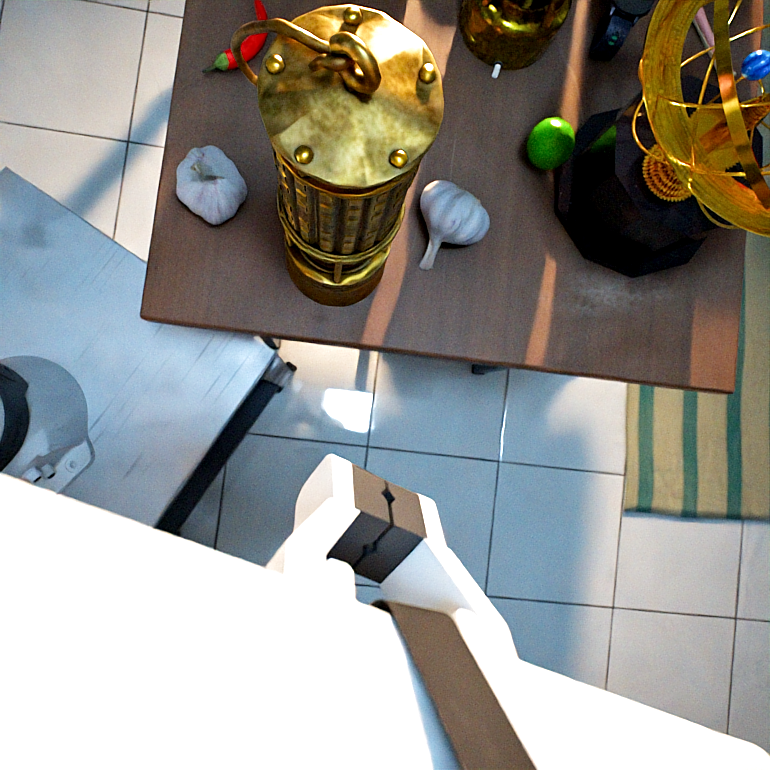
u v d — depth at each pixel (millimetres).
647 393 1277
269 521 1188
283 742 61
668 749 100
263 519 1187
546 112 515
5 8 1191
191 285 476
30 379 572
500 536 1235
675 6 338
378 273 445
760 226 336
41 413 563
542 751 82
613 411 1275
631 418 1271
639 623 1255
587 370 506
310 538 100
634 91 525
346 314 487
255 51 482
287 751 61
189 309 474
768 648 1281
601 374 507
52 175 1182
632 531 1265
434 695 74
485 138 508
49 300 646
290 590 79
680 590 1268
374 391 1224
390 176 233
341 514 112
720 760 107
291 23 222
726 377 519
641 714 104
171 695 58
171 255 475
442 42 509
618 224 465
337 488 118
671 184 418
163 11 1223
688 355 516
